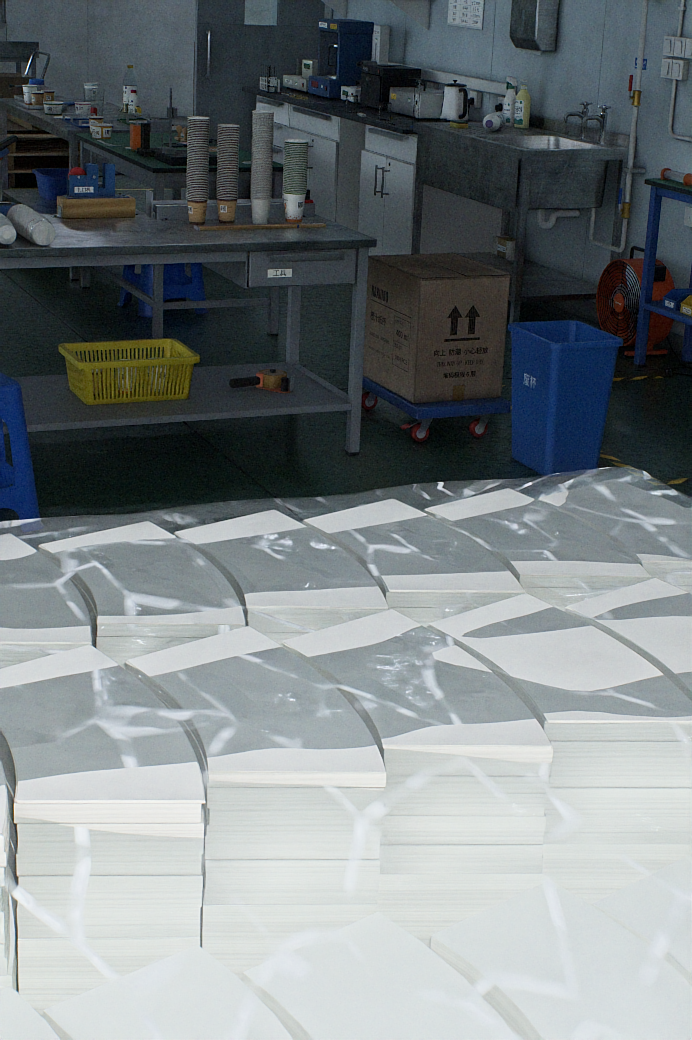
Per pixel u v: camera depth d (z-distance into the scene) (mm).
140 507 5662
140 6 16338
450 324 6463
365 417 6863
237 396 6295
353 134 10222
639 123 8302
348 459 6294
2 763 1087
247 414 6120
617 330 8310
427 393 6513
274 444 6439
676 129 8026
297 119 10759
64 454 6198
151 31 16452
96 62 16335
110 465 6094
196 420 6050
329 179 10332
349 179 10299
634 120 8201
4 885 959
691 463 6440
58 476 5945
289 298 6745
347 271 6104
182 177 7785
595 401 6141
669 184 7517
